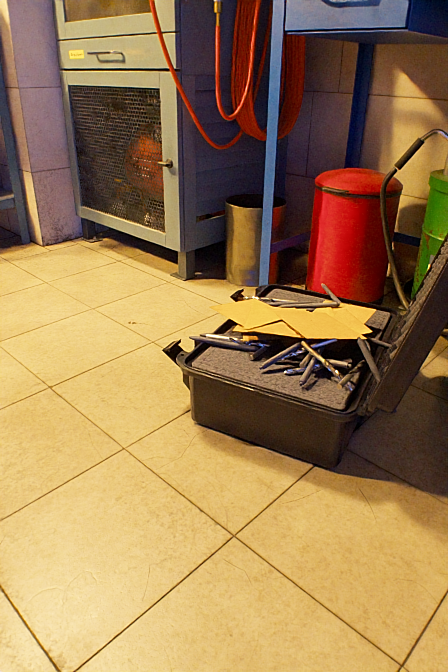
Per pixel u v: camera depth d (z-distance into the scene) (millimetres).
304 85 1679
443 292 645
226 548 731
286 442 890
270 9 1463
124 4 1796
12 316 1398
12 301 1488
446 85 1370
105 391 1083
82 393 1074
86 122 1724
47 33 1670
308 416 839
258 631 620
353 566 706
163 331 1334
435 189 1151
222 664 583
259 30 1502
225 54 1439
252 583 680
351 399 862
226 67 1459
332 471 877
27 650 590
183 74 1357
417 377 1153
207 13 1342
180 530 759
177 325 1366
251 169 1707
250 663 584
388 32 1032
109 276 1678
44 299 1504
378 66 1483
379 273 1430
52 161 1850
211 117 1490
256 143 1676
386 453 921
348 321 1019
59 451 910
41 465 877
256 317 1000
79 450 914
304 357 929
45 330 1327
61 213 1954
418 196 1538
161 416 1009
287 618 636
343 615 640
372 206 1313
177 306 1475
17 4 1568
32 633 611
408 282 1398
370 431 977
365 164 1626
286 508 801
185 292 1568
